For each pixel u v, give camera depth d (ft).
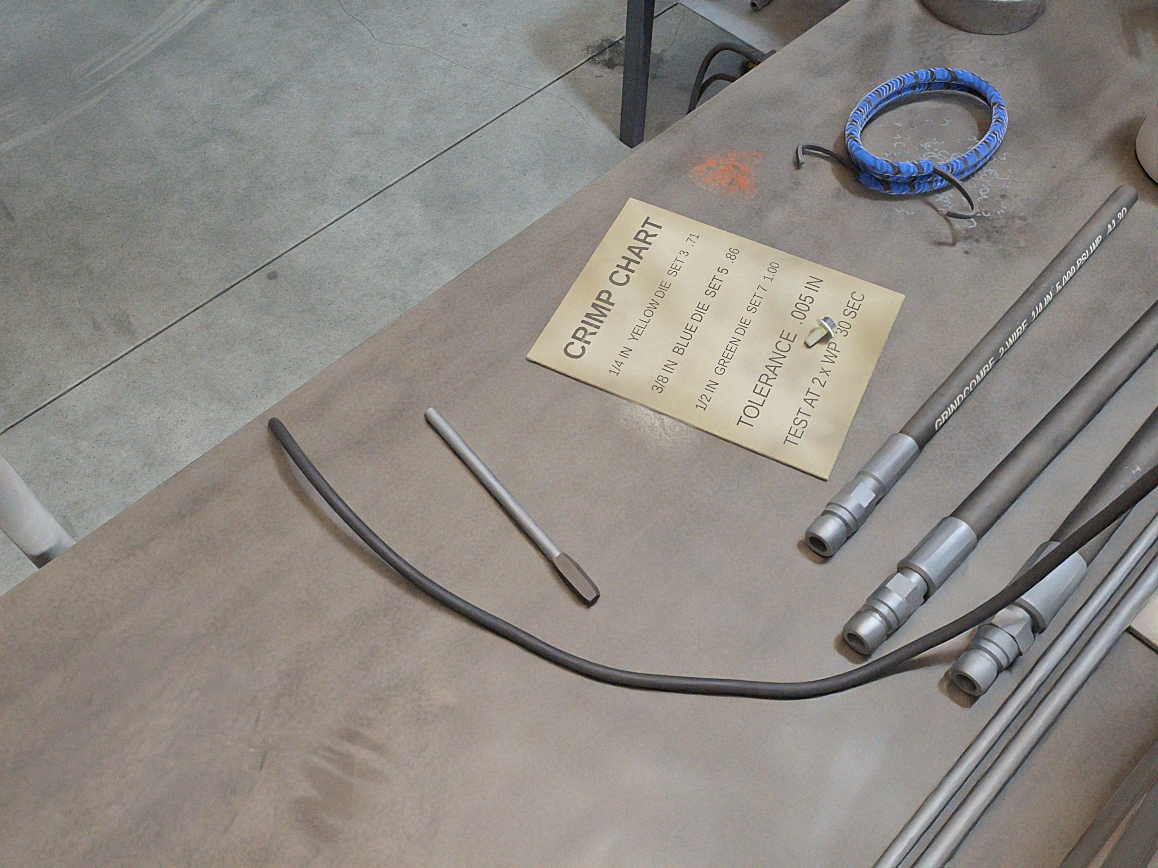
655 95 6.964
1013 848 1.579
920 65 2.575
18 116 6.805
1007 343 2.049
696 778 1.632
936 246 2.248
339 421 1.991
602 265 2.198
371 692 1.704
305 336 5.837
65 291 6.002
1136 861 1.260
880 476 1.860
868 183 2.316
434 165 6.586
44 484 5.308
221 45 7.214
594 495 1.907
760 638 1.759
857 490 1.844
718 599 1.797
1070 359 2.084
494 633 1.761
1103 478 1.867
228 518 1.876
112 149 6.644
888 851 1.531
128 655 1.735
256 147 6.663
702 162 2.383
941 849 1.526
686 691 1.708
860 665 1.735
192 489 1.908
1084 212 2.306
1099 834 1.493
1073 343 2.106
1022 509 1.898
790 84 2.533
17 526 1.766
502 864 1.562
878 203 2.316
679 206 2.307
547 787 1.623
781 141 2.423
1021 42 2.627
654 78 7.058
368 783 1.625
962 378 1.989
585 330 2.103
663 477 1.929
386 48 7.209
